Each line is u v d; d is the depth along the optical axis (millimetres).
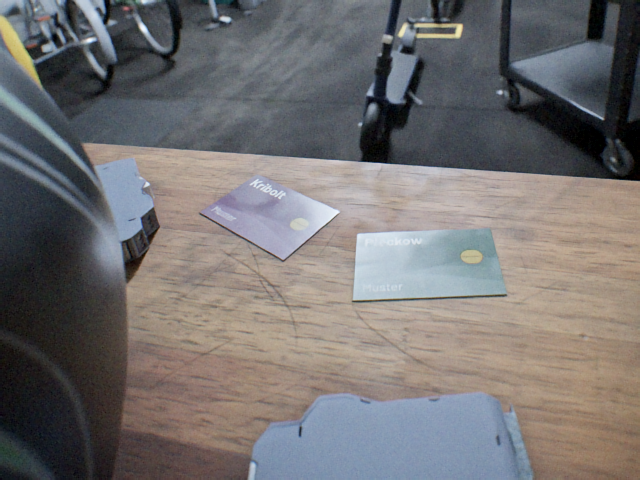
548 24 3310
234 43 3416
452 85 2638
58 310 130
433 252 320
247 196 384
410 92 2468
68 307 134
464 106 2434
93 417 146
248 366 261
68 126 174
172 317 291
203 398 247
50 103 170
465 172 392
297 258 325
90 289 145
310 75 2875
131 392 253
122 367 173
